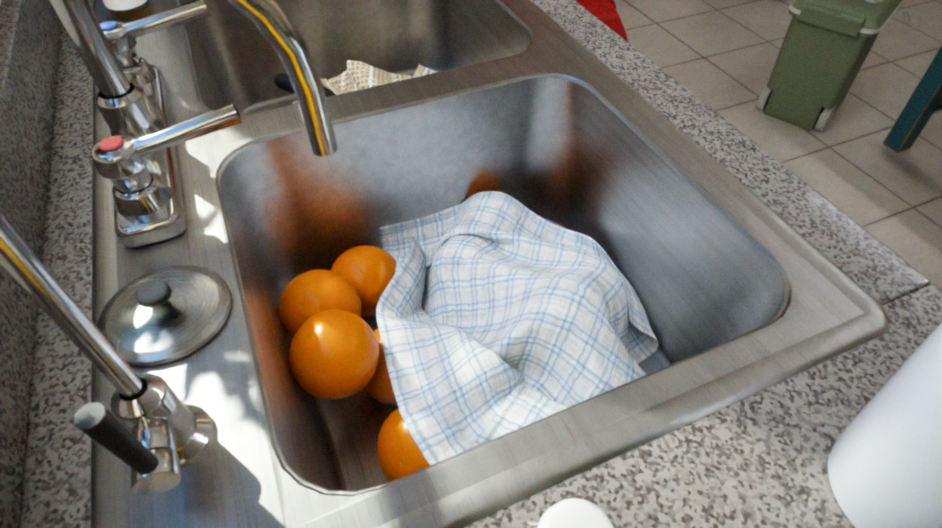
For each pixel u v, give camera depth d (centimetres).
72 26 43.4
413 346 53.3
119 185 42.9
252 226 56.5
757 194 49.4
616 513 31.7
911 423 25.4
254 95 91.6
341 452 54.0
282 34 20.5
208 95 66.7
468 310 58.3
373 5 90.4
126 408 29.7
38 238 44.7
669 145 53.7
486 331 54.9
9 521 30.4
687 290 54.6
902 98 227.0
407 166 62.9
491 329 54.4
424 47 97.5
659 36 260.8
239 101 89.9
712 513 31.7
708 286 51.7
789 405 36.1
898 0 191.5
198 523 31.1
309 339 48.1
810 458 33.8
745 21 270.8
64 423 35.2
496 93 61.6
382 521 31.2
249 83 90.1
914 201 186.5
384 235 67.7
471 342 51.6
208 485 32.4
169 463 29.1
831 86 198.2
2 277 37.7
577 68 62.9
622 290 57.9
